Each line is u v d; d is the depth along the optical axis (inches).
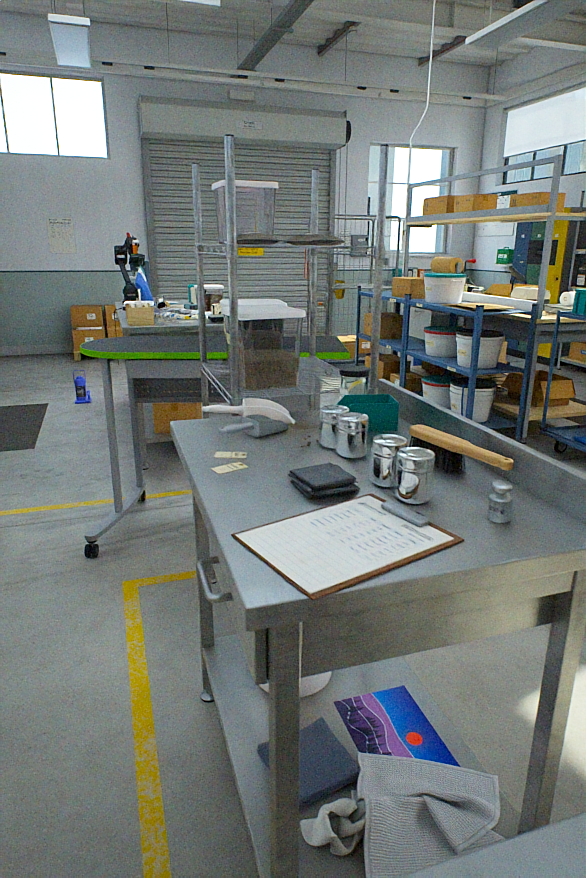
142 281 154.97
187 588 96.71
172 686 75.21
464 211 187.82
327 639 34.66
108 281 301.09
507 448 47.87
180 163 293.11
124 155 286.80
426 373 224.31
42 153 280.86
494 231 337.34
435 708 61.39
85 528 116.82
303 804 50.41
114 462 111.08
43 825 57.09
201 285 83.64
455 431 54.97
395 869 45.38
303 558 35.43
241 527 39.73
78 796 60.12
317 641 34.48
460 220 187.33
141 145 286.39
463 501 44.10
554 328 161.90
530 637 85.28
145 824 57.25
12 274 286.92
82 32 183.80
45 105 275.68
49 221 285.03
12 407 200.73
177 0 160.86
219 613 90.21
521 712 71.49
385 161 63.91
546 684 43.10
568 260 266.44
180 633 85.49
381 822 47.70
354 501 43.43
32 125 276.40
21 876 52.47
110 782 61.71
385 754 55.74
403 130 324.79
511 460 44.91
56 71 268.61
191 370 105.56
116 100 279.10
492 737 67.81
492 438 49.66
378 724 59.24
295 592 32.33
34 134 277.67
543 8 162.31
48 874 52.66
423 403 60.19
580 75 269.86
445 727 58.98
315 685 62.82
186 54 282.41
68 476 142.89
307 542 37.35
